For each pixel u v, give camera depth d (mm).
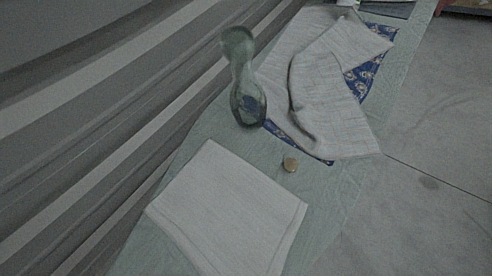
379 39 463
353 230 967
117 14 232
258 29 547
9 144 216
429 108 1337
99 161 330
